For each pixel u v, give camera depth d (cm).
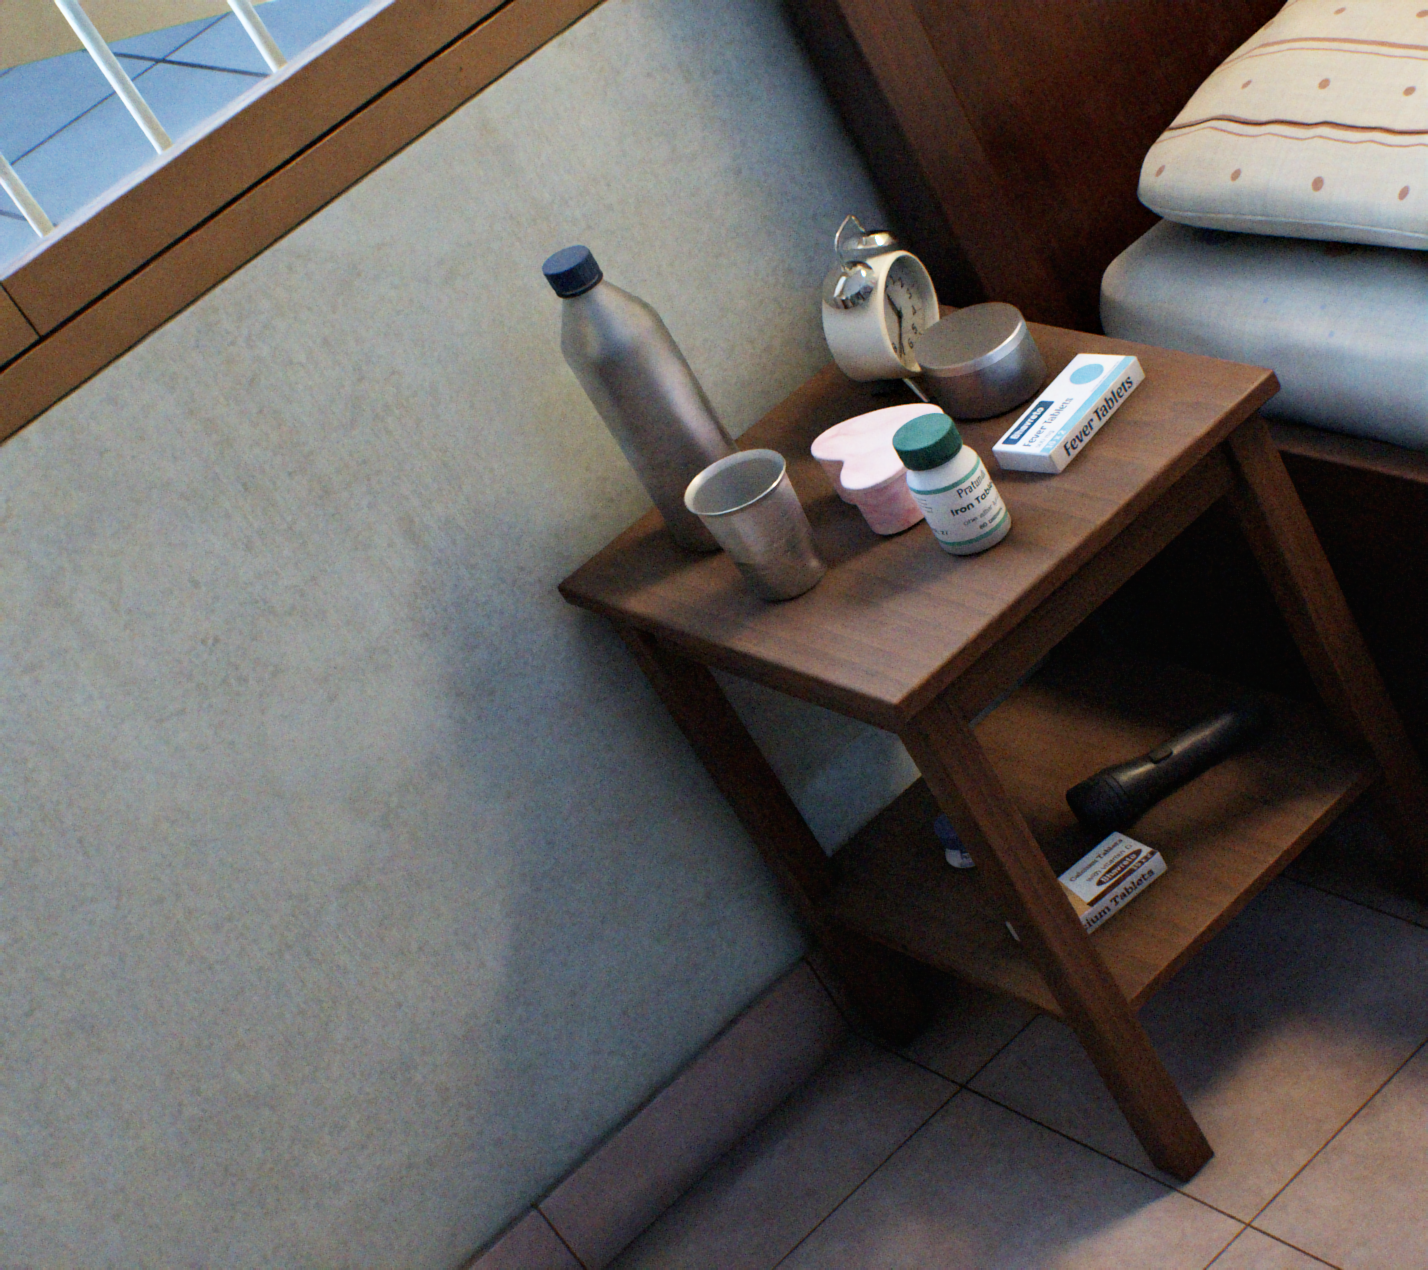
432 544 217.1
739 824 240.7
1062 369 217.2
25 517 198.0
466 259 212.9
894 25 220.6
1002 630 197.0
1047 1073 239.6
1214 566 239.9
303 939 219.0
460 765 223.4
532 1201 237.8
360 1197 227.8
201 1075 216.8
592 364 206.9
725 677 236.2
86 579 201.7
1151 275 229.7
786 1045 248.3
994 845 203.6
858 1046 251.3
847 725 244.9
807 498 217.4
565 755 228.9
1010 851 204.7
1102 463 205.4
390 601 216.2
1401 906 238.2
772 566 205.7
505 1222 236.7
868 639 200.1
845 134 229.9
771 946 246.0
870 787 248.1
